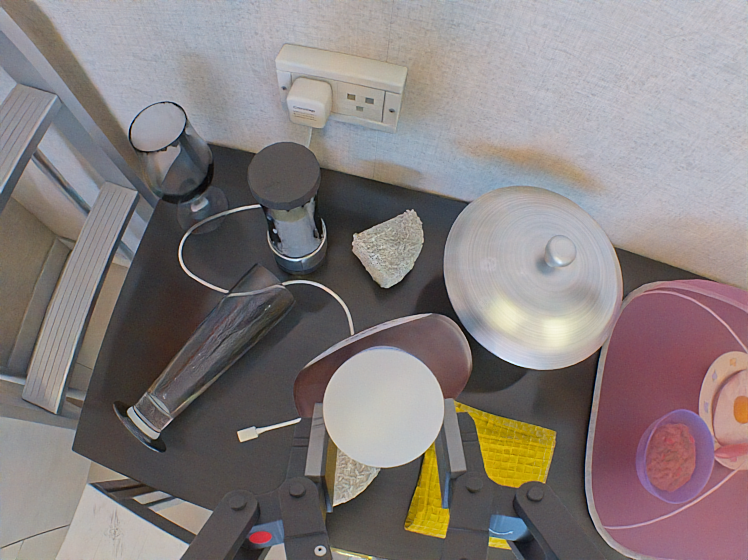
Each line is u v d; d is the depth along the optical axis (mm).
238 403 498
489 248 430
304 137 558
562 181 511
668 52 303
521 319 411
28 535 844
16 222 1118
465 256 436
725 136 357
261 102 509
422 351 229
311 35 397
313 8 365
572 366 538
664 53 305
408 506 473
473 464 147
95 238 644
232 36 414
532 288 412
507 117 440
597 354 545
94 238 644
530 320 410
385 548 455
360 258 554
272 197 388
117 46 446
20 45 376
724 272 575
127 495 460
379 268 517
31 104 434
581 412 519
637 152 425
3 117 419
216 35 415
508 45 356
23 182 942
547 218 441
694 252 556
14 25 364
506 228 435
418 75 418
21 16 414
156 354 508
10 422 757
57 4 389
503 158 503
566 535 113
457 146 505
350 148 559
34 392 555
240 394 502
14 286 1163
